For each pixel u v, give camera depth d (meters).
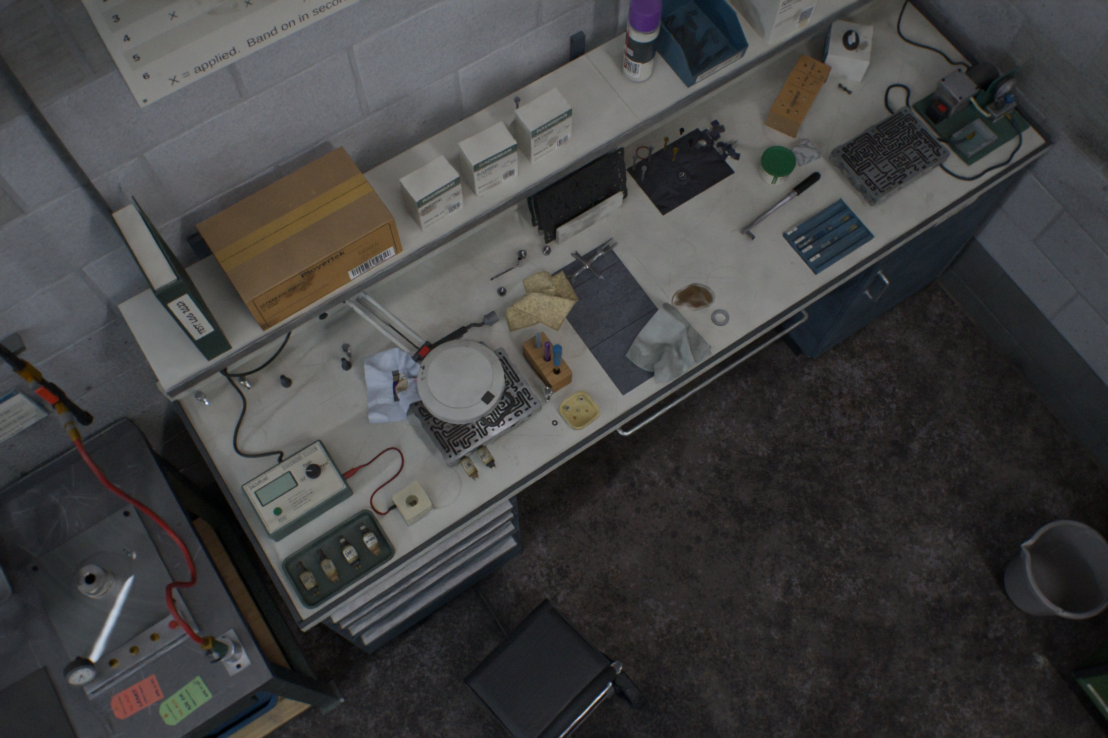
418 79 1.970
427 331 2.466
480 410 1.984
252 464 2.330
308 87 1.804
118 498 2.311
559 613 2.483
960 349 3.499
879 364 3.470
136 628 2.186
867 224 2.614
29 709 2.127
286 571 2.220
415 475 2.331
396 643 3.080
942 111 2.671
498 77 2.123
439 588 2.709
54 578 2.219
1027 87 2.763
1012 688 3.082
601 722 3.013
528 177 2.057
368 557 2.255
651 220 2.601
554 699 2.371
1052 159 2.826
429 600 2.697
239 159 1.851
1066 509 3.297
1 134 1.476
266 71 1.710
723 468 3.315
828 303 3.059
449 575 2.721
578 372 2.438
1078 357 3.175
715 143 2.693
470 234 2.563
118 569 2.232
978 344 3.508
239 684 2.169
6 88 1.414
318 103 1.855
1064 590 3.156
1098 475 3.344
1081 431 3.354
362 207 1.871
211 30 1.560
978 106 2.711
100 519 2.292
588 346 2.461
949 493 3.307
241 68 1.669
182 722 2.136
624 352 2.457
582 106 2.125
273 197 1.873
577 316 2.490
